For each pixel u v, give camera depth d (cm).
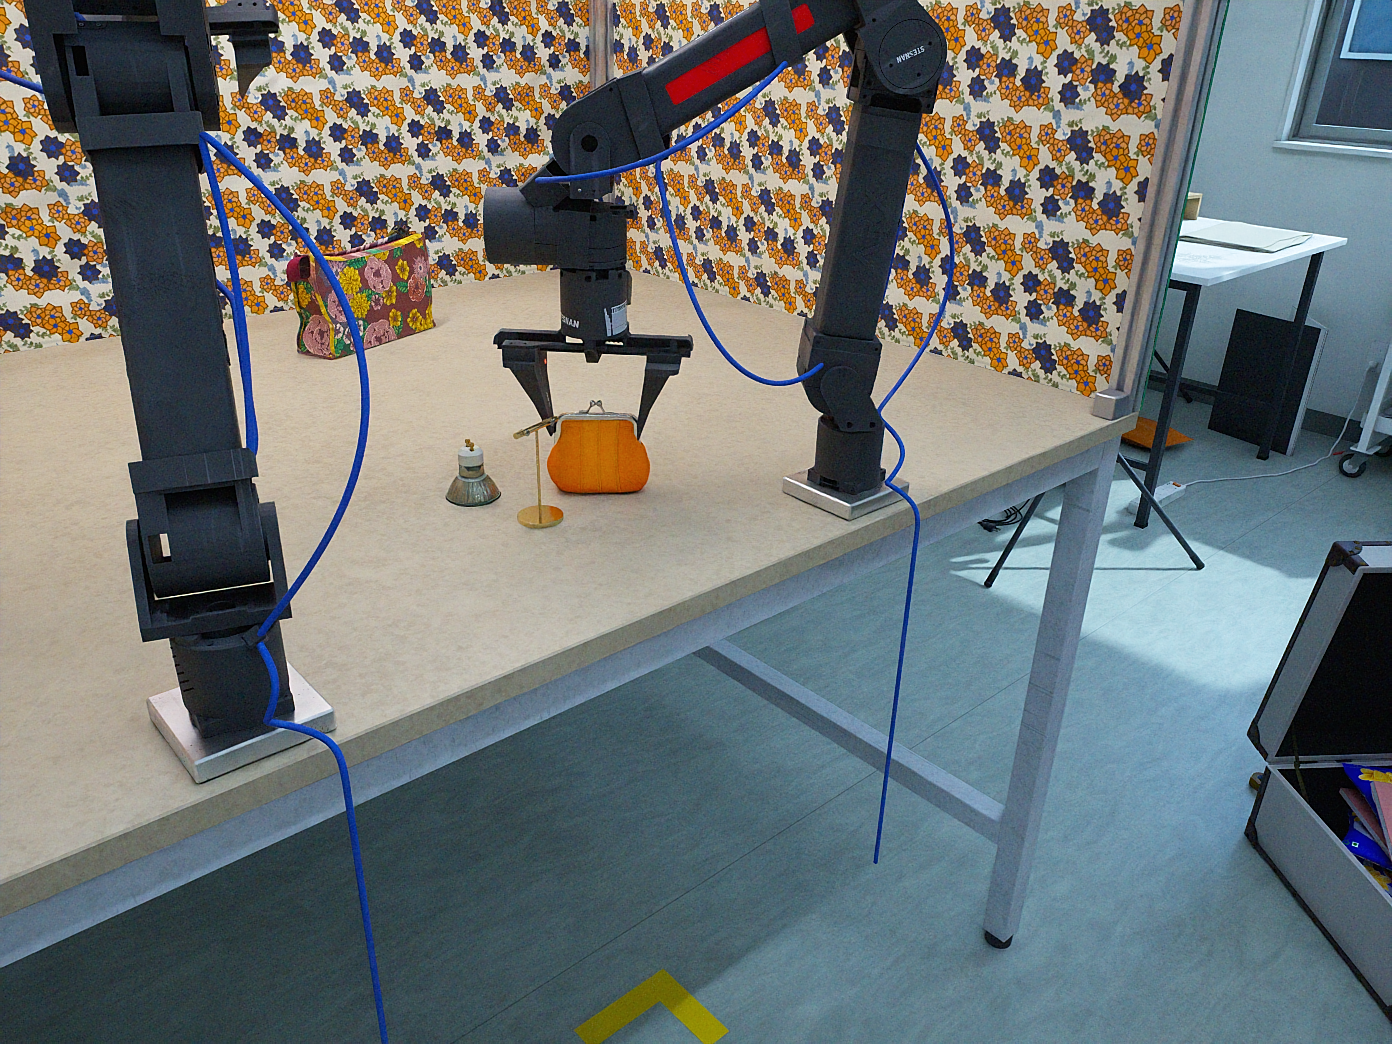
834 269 89.1
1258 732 179.0
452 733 72.5
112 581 82.8
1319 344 331.2
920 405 124.9
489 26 163.6
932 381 133.3
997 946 159.9
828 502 96.7
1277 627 247.6
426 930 160.8
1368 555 157.2
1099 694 221.3
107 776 62.0
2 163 128.8
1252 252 291.1
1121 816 187.3
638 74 81.2
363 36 151.7
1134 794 192.7
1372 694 178.0
